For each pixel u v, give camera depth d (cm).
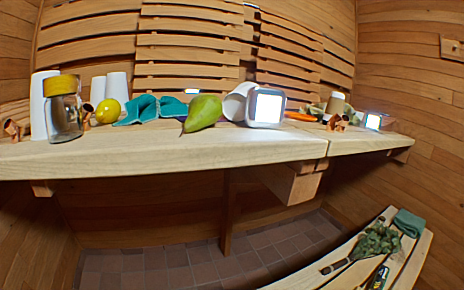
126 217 78.3
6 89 19.4
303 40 67.7
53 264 38.2
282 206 123.0
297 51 68.8
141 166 18.0
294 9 70.9
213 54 57.4
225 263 95.5
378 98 90.1
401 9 51.0
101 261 74.1
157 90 64.4
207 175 88.7
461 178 37.8
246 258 100.6
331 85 99.9
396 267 40.0
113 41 46.0
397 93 75.7
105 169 16.2
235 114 34.5
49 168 12.7
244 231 116.8
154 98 37.0
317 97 81.7
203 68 57.8
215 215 101.0
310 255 102.6
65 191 58.6
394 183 82.8
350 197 118.2
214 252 103.2
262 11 58.2
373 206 97.5
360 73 99.7
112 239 78.7
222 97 61.1
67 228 61.5
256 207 112.1
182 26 48.4
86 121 21.3
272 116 30.4
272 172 40.7
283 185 36.8
